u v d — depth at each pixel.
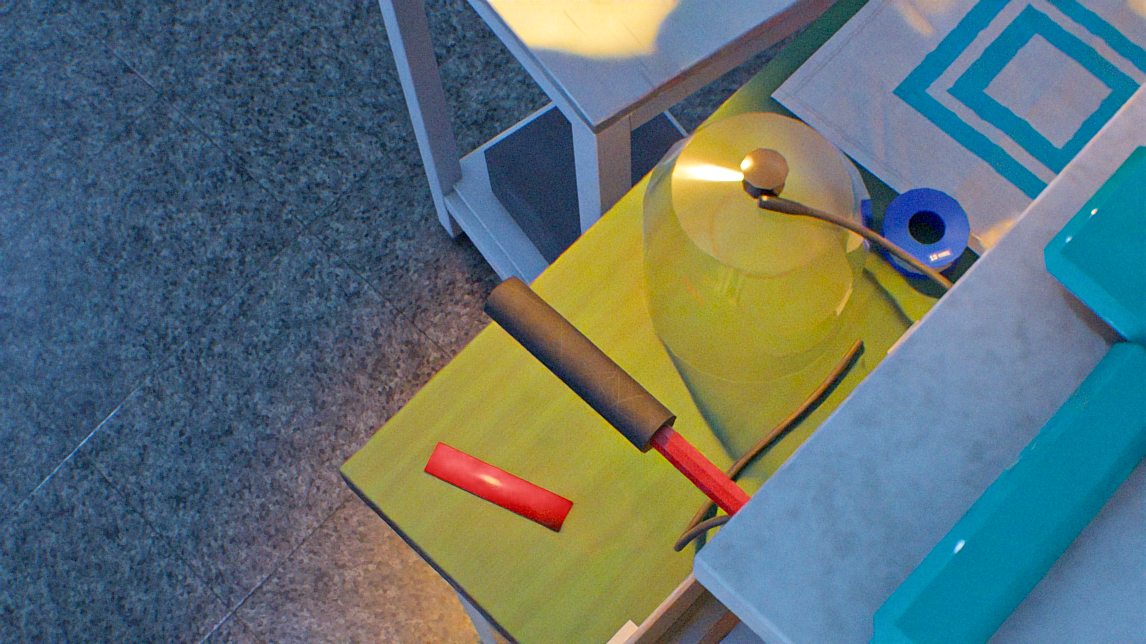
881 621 0.346
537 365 0.923
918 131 0.956
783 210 0.787
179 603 1.819
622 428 0.637
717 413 0.911
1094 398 0.356
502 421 0.914
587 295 0.934
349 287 1.920
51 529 1.848
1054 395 0.382
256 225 1.948
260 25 2.030
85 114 2.004
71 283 1.936
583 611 0.883
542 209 1.664
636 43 1.105
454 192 1.800
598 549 0.892
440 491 0.904
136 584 1.826
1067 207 0.396
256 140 1.981
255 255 1.936
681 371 0.919
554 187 1.671
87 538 1.844
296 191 1.959
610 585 0.886
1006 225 0.938
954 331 0.388
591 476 0.903
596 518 0.897
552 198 1.667
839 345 0.921
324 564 1.826
